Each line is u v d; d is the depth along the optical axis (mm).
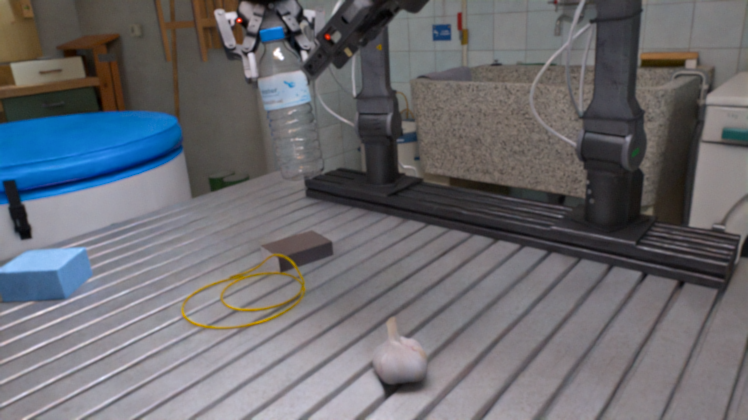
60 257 856
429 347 653
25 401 603
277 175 1423
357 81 2694
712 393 547
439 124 1968
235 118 2745
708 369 582
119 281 882
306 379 610
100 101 3476
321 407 578
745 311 683
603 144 808
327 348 664
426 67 2632
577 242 846
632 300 725
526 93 1711
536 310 717
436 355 654
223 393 596
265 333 705
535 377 588
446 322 703
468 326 708
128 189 1441
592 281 781
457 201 1021
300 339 687
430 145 2029
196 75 2854
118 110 3330
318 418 549
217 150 2936
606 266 822
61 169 1305
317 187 1200
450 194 1062
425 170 2091
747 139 1343
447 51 2532
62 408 588
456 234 975
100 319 770
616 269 811
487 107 1818
